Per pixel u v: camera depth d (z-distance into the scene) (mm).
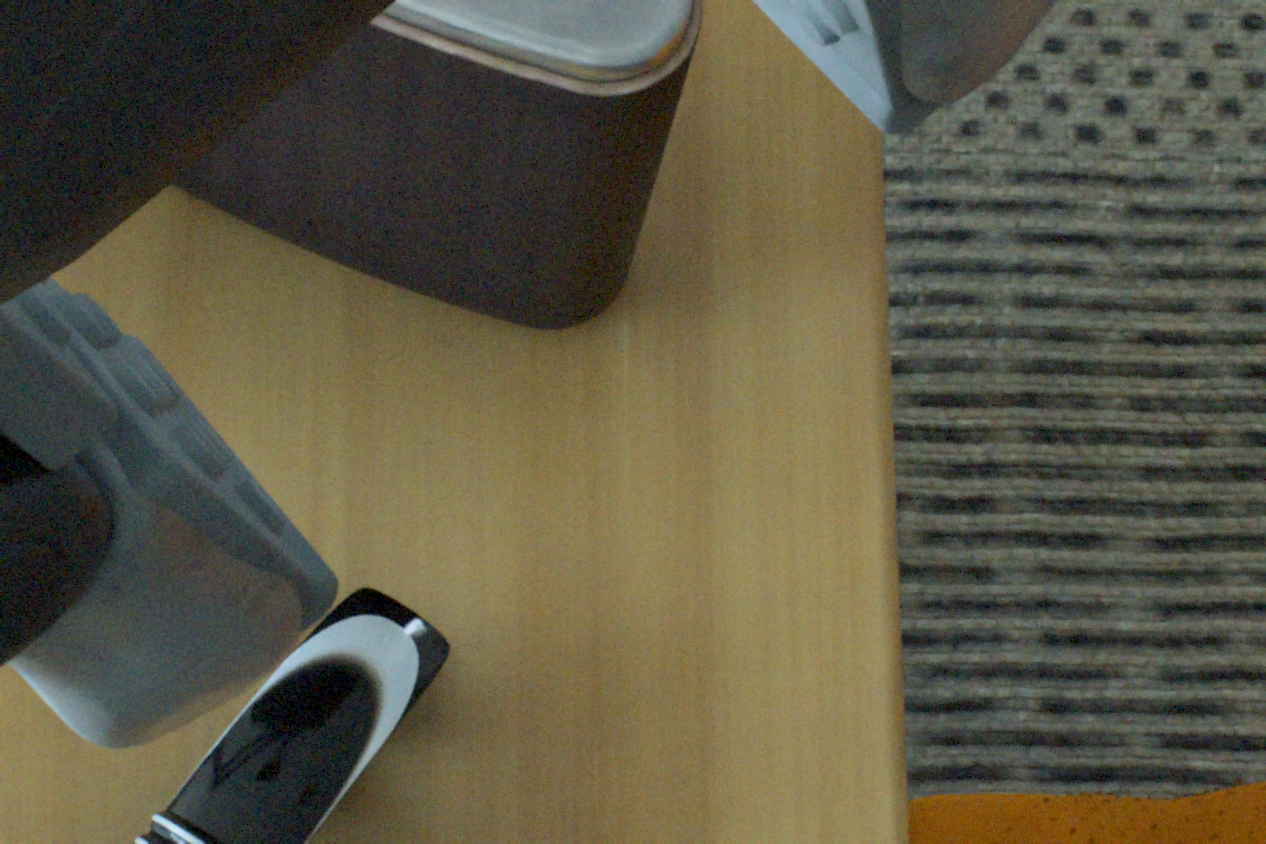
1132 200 1383
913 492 1336
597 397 550
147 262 550
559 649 537
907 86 154
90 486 132
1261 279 1379
